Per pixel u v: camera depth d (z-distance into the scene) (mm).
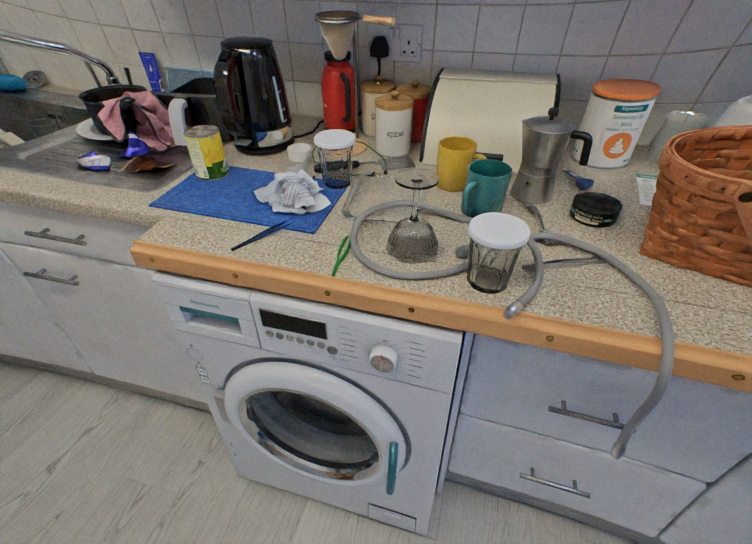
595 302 666
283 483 1283
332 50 985
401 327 715
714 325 628
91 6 1337
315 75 1251
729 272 688
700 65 1000
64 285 1198
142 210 900
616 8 974
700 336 611
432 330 703
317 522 1265
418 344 723
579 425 936
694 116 1056
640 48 1004
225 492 1336
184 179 997
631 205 888
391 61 1167
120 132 1129
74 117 1409
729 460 867
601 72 1048
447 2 1049
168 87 1392
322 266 745
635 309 653
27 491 1376
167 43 1328
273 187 917
